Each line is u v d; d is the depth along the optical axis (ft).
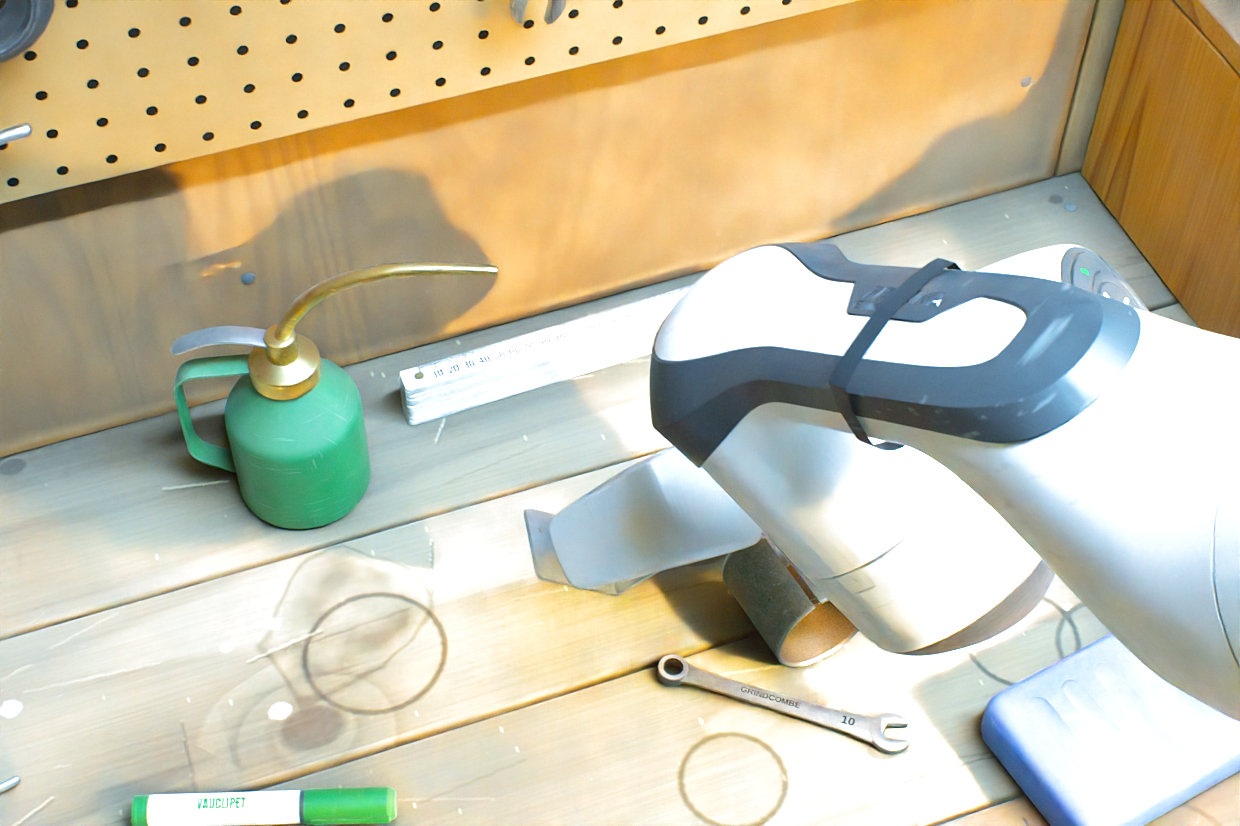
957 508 2.392
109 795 3.323
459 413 3.888
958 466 1.979
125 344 3.700
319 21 3.211
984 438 1.907
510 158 3.696
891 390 2.024
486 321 4.013
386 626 3.550
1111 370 1.846
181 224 3.529
